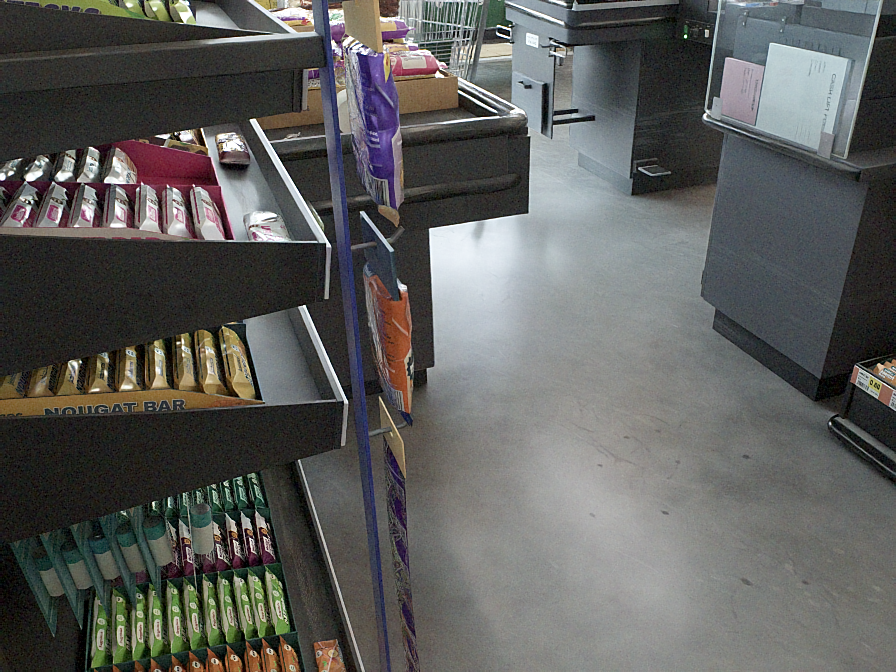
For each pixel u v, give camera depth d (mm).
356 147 568
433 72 1502
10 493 615
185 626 1040
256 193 813
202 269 586
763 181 2118
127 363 677
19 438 597
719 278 2378
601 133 3719
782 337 2163
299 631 1082
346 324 631
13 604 773
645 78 3352
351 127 571
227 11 921
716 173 3743
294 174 1268
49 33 483
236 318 613
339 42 1549
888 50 1723
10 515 624
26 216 586
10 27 475
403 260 2016
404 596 756
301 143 1247
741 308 2307
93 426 613
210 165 829
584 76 3769
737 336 2381
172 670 958
